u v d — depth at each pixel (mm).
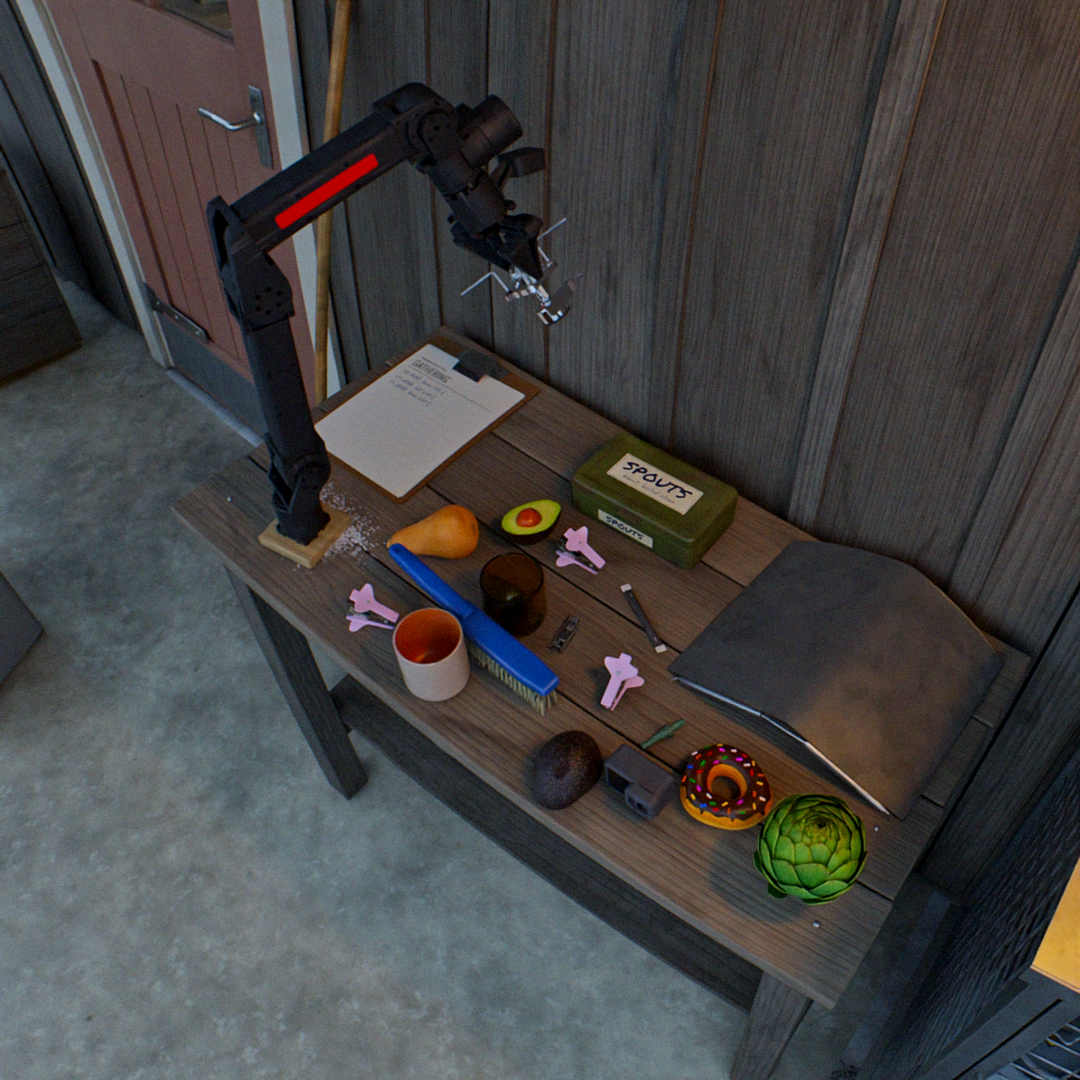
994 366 1068
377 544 1113
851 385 1175
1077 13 801
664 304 1224
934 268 1027
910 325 1085
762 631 1161
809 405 1215
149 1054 1194
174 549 1838
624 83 1054
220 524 1057
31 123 1855
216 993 1286
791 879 867
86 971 1240
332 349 1666
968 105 900
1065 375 1026
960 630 1240
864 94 939
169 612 1732
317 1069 1262
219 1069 1213
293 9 1219
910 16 861
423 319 1505
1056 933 565
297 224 823
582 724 1030
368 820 1590
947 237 998
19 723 1466
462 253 1361
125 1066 1173
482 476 1239
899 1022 1610
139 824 1424
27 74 1727
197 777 1522
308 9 1205
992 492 1165
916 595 1234
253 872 1444
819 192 1033
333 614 1026
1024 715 1393
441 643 1034
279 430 946
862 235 1034
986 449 1140
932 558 1287
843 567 1256
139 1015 1225
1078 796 1129
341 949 1410
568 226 1229
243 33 1292
